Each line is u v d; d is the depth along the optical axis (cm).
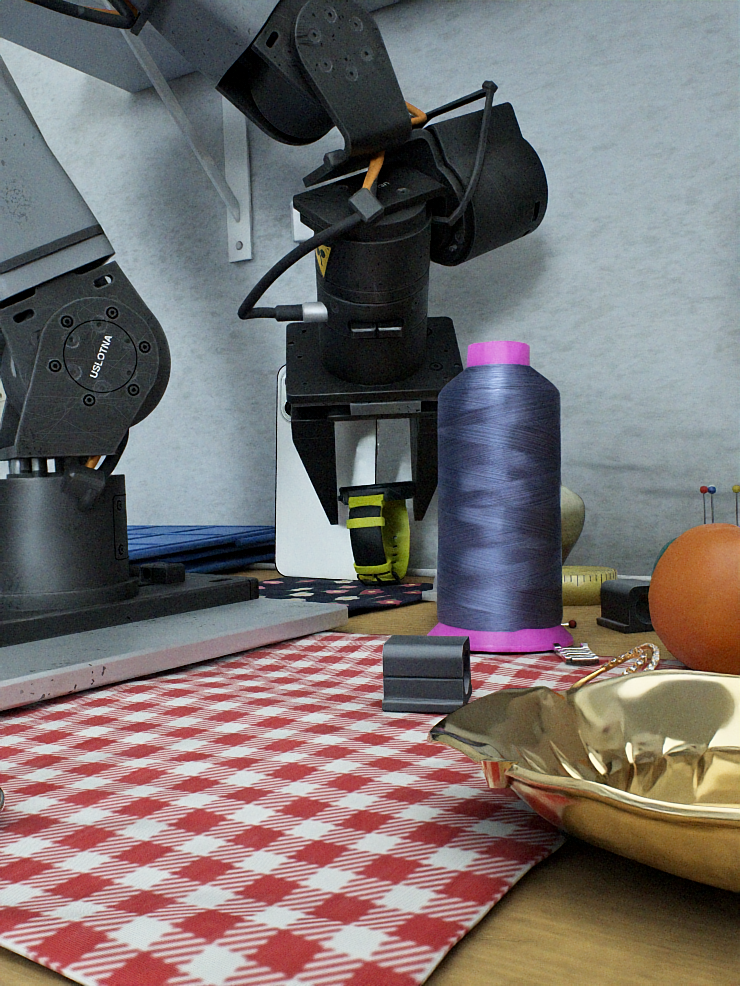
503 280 66.4
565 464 64.6
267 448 78.4
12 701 30.3
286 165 76.1
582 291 63.4
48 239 38.9
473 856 17.7
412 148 50.1
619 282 62.0
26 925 15.7
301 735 26.6
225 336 80.3
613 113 61.8
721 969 14.1
